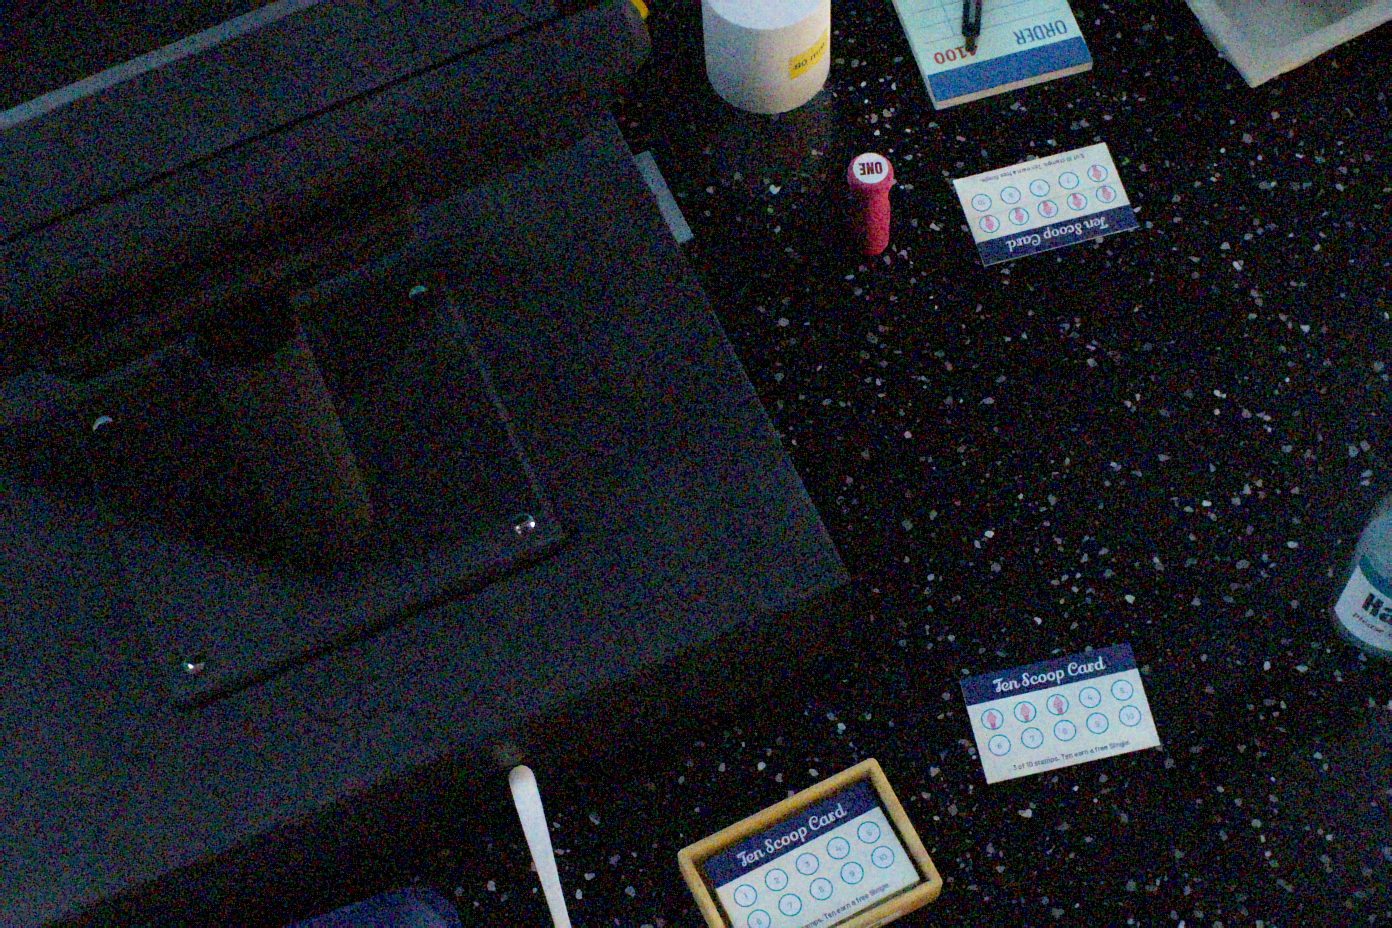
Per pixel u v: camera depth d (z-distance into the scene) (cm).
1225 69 132.8
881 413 125.3
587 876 116.2
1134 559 121.4
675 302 116.6
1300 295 126.9
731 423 113.9
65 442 115.1
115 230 85.6
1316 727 117.4
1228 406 124.6
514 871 116.5
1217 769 116.8
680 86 133.9
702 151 132.1
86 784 108.2
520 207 119.1
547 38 87.7
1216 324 126.5
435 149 88.9
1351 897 114.0
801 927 113.0
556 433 114.1
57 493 114.1
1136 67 133.0
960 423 124.9
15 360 100.7
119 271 86.0
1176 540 121.7
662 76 134.2
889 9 135.3
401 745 108.3
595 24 87.9
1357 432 123.6
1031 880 115.1
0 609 111.8
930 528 122.6
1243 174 130.0
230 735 108.8
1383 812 115.6
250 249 93.2
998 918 114.4
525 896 115.9
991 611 120.7
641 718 114.6
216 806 107.5
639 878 116.0
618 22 88.0
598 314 116.5
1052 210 129.5
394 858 117.0
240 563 111.0
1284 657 119.0
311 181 86.6
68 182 121.0
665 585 110.8
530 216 118.9
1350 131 130.8
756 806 117.2
